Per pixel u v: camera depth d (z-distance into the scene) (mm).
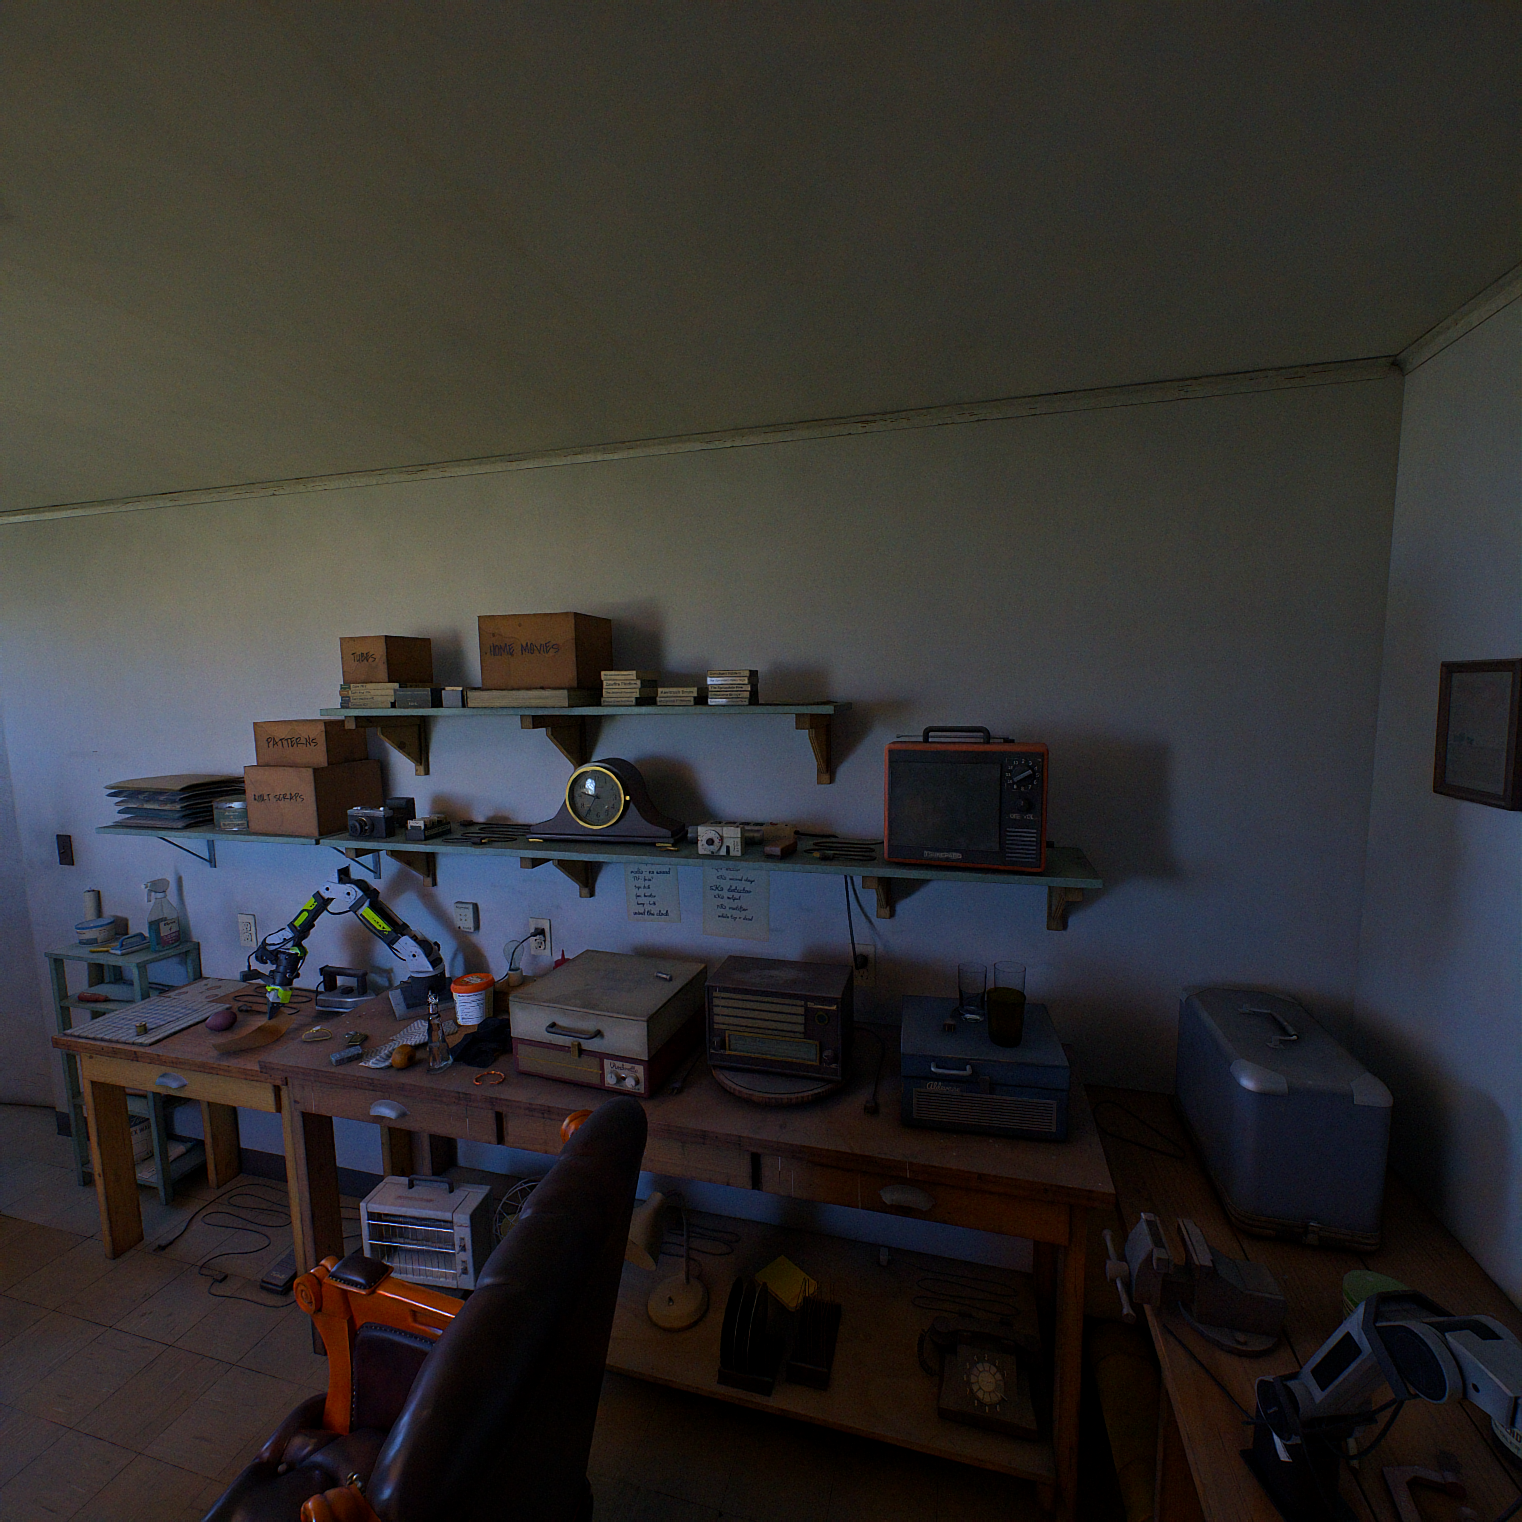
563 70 771
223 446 1932
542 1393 789
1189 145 893
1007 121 851
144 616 2498
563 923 2197
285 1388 1845
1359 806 1618
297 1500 1142
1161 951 1761
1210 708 1674
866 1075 1701
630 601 2020
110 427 1782
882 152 898
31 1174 2685
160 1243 2314
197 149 876
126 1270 2231
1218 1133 1410
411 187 947
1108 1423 1624
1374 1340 743
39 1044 3080
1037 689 1767
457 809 2250
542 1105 1604
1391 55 768
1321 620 1597
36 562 2603
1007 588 1759
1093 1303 1904
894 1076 1695
